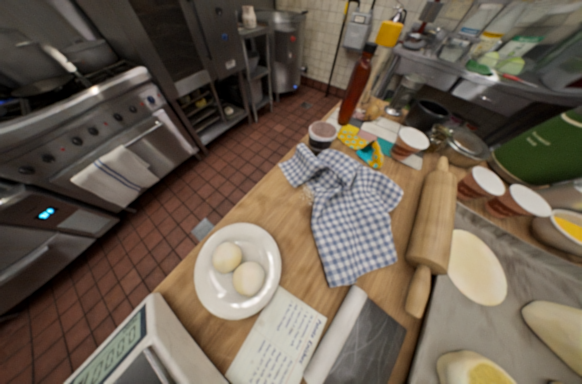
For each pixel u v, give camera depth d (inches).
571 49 33.15
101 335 31.29
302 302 9.05
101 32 32.83
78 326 31.94
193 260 10.37
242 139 67.53
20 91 22.70
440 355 7.25
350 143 16.40
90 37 31.90
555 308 7.51
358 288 8.64
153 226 46.48
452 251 10.20
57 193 29.16
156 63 30.68
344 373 6.96
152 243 43.66
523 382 6.66
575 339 6.62
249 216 12.13
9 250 24.95
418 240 9.39
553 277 9.07
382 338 7.80
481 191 10.83
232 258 9.07
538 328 7.37
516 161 12.47
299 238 11.20
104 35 33.07
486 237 10.73
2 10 24.28
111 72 30.15
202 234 45.38
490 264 9.56
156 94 34.90
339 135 17.06
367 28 51.57
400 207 12.44
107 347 6.57
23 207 24.17
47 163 24.93
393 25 13.08
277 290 9.41
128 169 35.72
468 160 13.79
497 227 10.36
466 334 7.66
